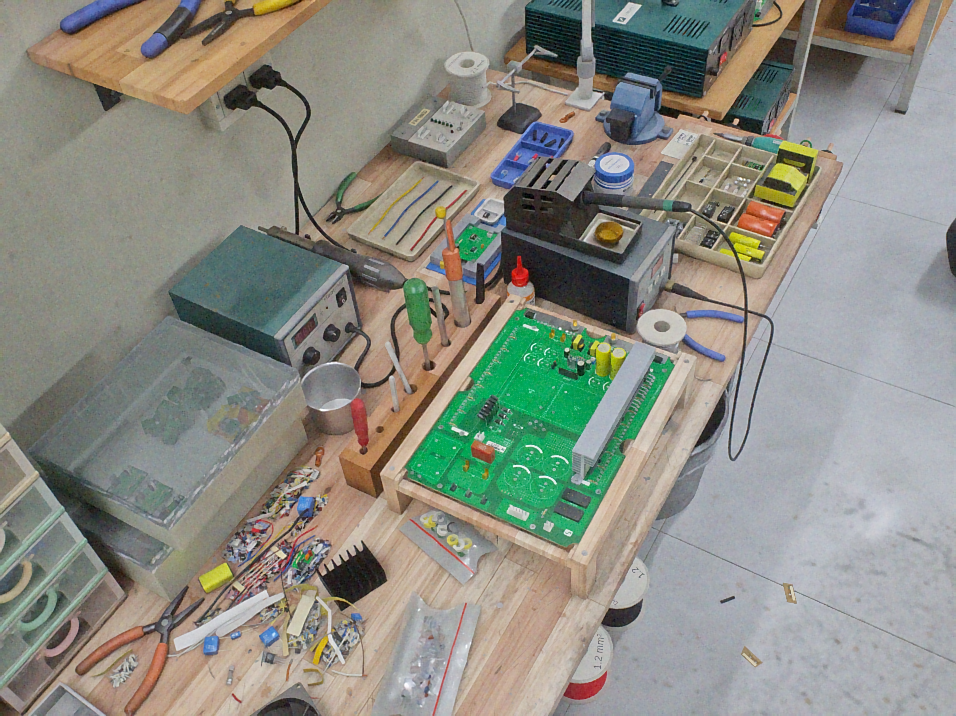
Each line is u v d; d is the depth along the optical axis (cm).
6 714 103.2
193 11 102.4
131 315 127.7
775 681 175.7
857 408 215.2
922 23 280.2
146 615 109.7
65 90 106.8
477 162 161.5
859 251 248.3
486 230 148.7
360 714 100.6
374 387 130.0
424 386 121.5
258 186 141.2
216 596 110.7
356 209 154.2
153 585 109.2
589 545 103.3
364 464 114.1
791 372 223.2
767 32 191.2
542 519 106.1
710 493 202.9
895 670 175.8
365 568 111.3
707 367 128.7
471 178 156.2
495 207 152.7
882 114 285.9
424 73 170.4
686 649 180.7
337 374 125.9
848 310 234.9
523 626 105.8
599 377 119.1
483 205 152.0
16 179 105.3
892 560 190.2
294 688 100.2
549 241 130.7
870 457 206.4
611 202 123.9
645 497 115.8
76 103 108.7
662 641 182.0
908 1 280.3
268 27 100.9
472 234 146.5
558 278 133.4
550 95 173.1
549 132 165.0
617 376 112.9
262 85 127.0
